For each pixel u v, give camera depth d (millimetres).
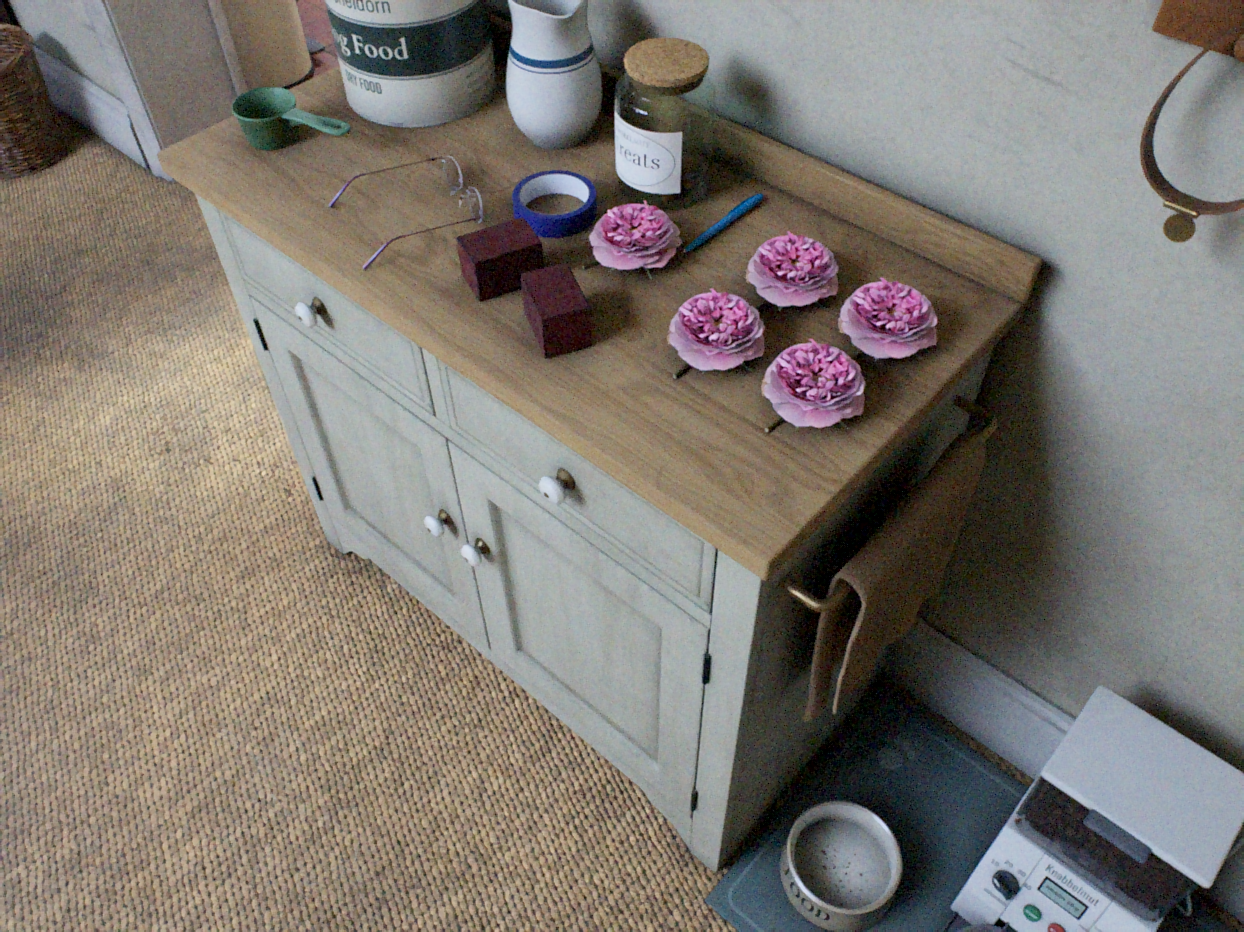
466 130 1302
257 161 1262
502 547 1328
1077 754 1204
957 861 1489
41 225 2517
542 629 1396
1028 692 1483
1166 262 980
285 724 1646
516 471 1148
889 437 955
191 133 2598
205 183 1233
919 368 1014
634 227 1114
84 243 2469
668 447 950
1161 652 1273
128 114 2561
